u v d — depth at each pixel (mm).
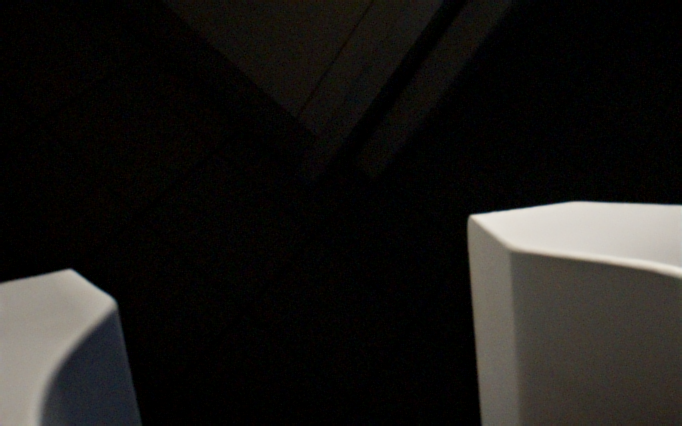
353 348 1476
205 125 1642
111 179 1464
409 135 1670
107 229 1397
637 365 68
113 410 67
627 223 84
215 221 1514
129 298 1336
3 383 52
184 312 1368
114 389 68
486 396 103
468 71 1800
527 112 2129
